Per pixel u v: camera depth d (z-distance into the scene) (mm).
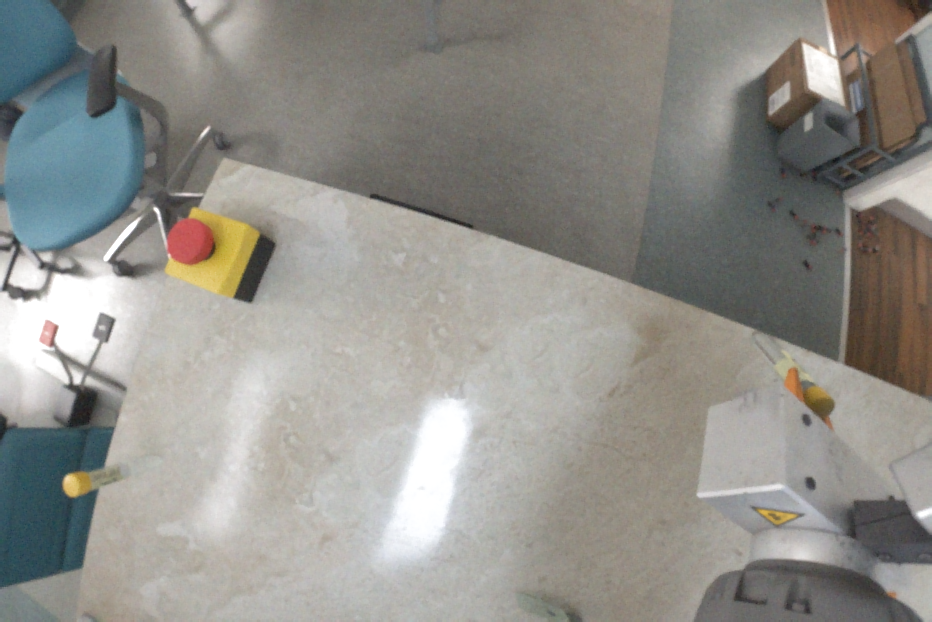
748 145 1356
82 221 696
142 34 1391
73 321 1155
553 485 310
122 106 704
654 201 1292
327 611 284
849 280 1270
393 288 335
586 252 1250
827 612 88
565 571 297
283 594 285
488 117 1329
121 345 1148
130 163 704
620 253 1253
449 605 289
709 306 1232
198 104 1320
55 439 705
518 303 336
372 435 313
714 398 326
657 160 1323
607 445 317
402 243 343
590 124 1339
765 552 132
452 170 1287
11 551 587
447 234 345
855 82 1162
